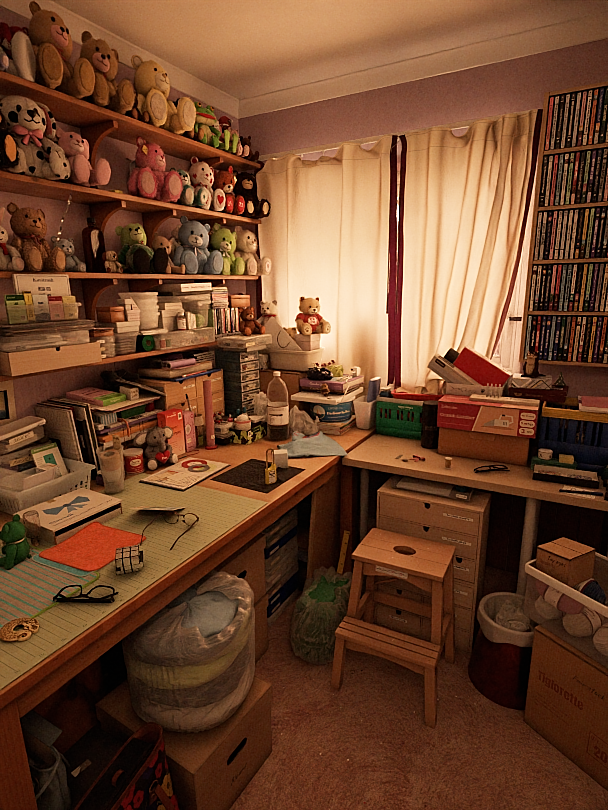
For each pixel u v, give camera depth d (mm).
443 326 2292
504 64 2064
